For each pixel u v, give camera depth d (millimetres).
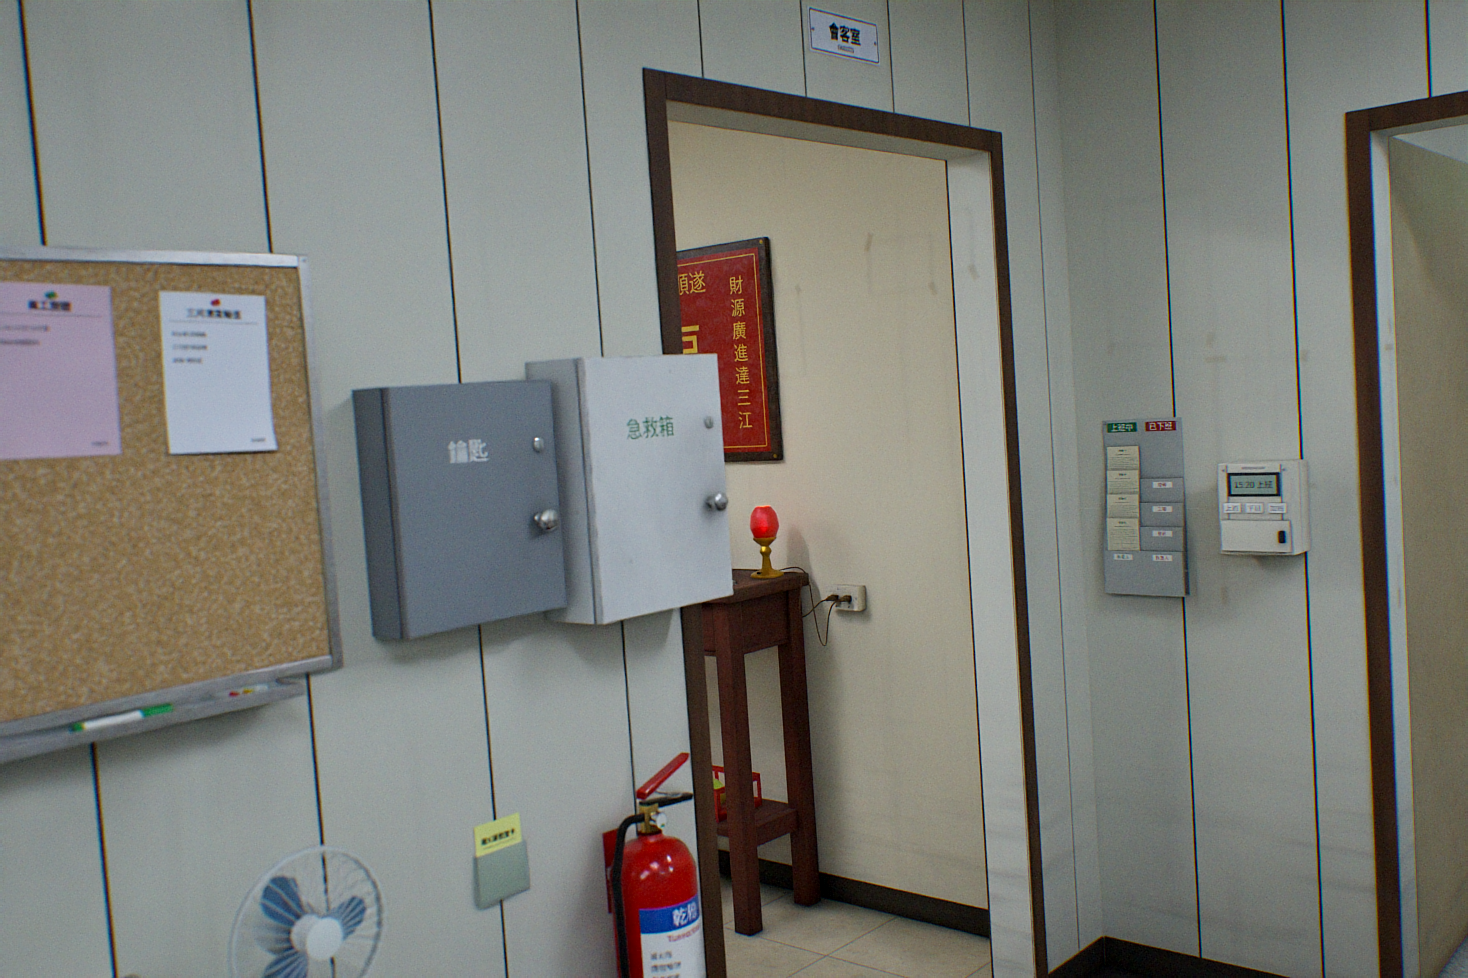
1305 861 3320
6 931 1662
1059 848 3532
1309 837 3308
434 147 2130
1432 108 2983
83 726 1679
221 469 1857
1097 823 3679
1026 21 3448
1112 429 3545
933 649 3977
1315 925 3318
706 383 2372
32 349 1678
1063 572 3560
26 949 1679
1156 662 3527
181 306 1817
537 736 2270
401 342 2083
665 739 2489
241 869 1886
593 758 2361
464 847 2160
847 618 4173
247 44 1903
